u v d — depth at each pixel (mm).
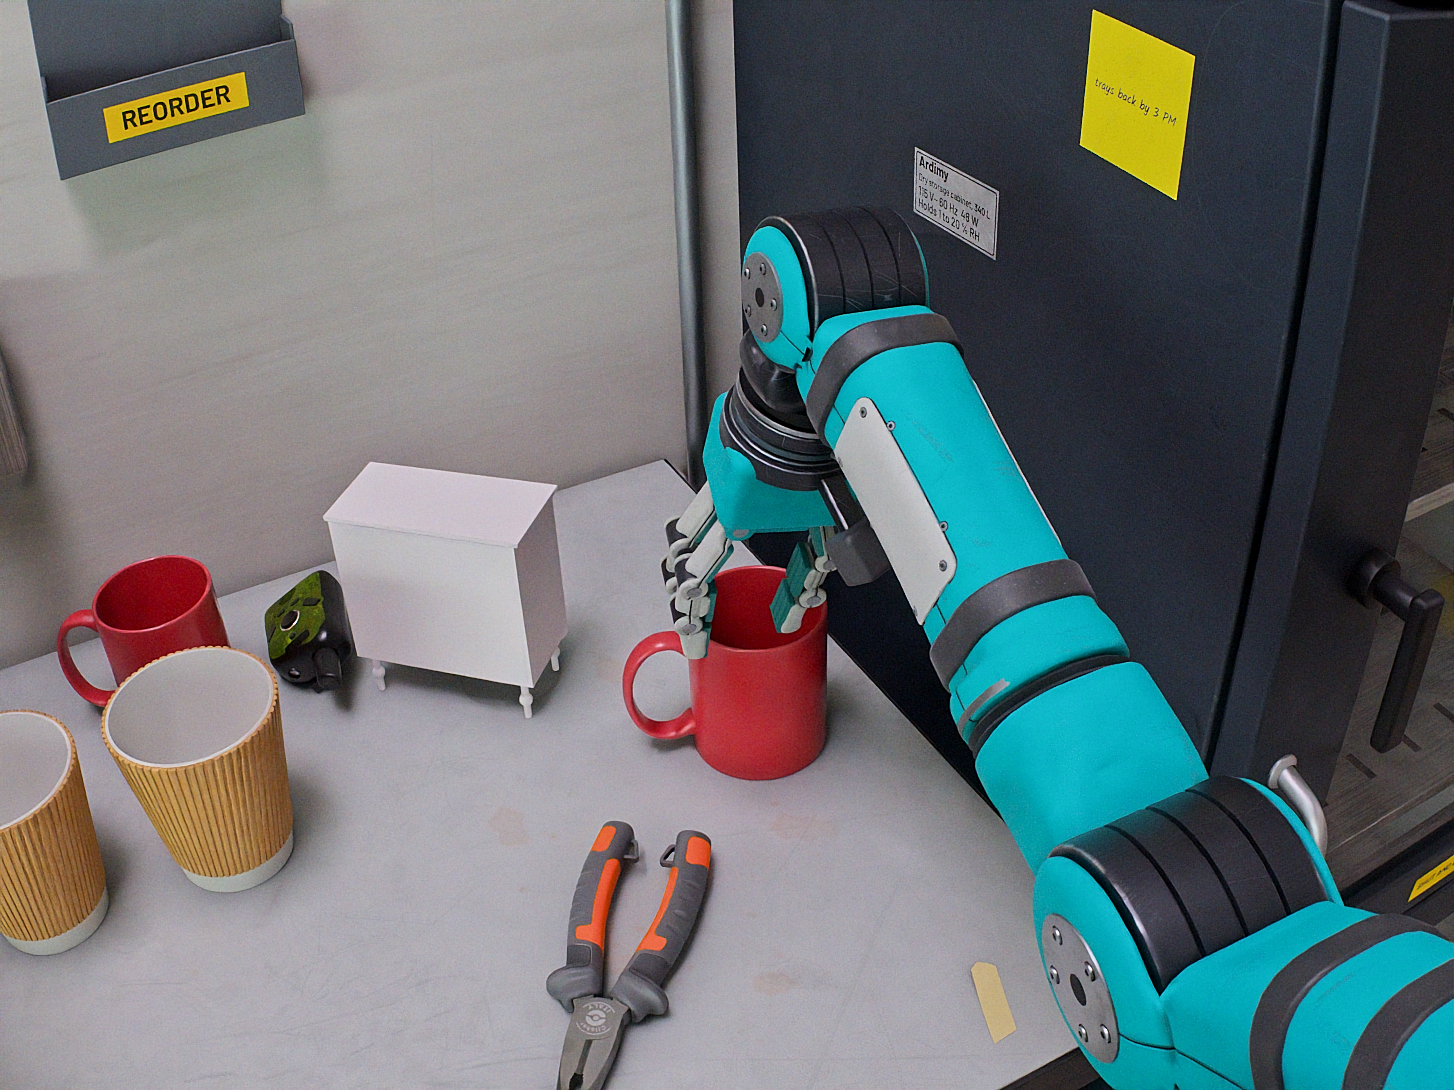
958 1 729
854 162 878
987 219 772
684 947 763
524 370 1070
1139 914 432
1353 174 534
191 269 904
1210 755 742
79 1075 685
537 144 980
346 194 932
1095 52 647
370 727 909
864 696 922
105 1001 727
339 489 1045
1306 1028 350
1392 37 494
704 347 1113
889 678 1050
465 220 984
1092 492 764
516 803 853
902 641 1015
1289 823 448
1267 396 620
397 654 908
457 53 917
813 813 841
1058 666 510
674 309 1105
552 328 1063
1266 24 545
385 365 1012
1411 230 557
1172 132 619
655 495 1115
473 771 876
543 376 1080
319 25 861
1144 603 750
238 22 831
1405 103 516
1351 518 640
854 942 762
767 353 628
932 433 556
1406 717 675
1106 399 728
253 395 973
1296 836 444
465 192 973
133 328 904
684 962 754
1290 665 678
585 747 891
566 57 955
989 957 749
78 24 779
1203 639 713
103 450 936
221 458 985
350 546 866
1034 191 727
